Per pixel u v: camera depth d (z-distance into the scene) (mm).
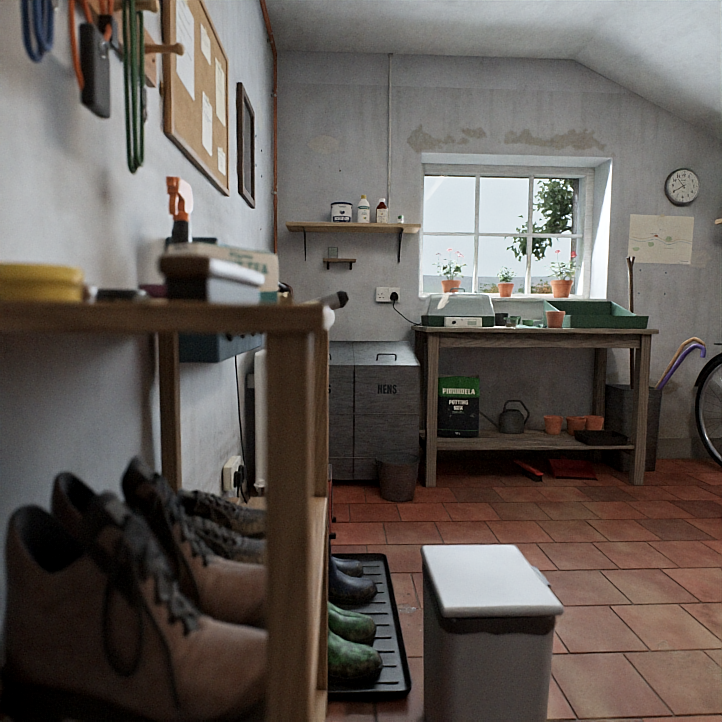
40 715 478
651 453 3055
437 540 2101
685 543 2083
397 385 2722
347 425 2729
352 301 3203
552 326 2745
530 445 2804
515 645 947
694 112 3087
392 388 2723
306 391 388
